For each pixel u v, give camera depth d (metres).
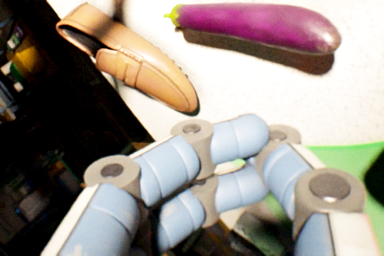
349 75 0.314
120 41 0.531
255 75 0.416
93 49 0.609
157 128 0.715
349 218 0.068
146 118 0.726
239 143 0.108
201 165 0.107
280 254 0.563
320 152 0.392
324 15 0.303
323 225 0.068
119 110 3.281
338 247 0.060
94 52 0.603
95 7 0.596
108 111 3.524
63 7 0.718
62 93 4.435
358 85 0.311
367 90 0.305
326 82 0.340
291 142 0.108
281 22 0.298
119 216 0.078
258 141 0.108
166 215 0.102
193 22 0.384
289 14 0.294
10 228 10.508
